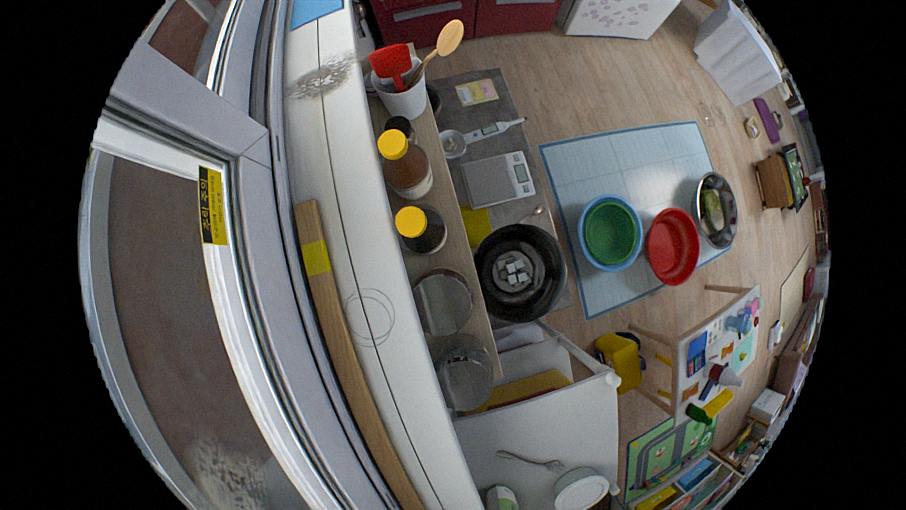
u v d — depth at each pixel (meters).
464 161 1.025
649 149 1.490
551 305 0.900
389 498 0.338
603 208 1.395
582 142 1.490
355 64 0.381
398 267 0.371
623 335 1.390
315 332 0.352
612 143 1.490
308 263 0.358
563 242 1.475
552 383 0.697
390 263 0.371
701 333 0.961
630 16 1.221
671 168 1.487
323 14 0.382
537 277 0.999
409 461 0.361
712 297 1.461
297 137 0.377
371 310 0.369
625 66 1.513
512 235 0.967
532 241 0.974
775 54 0.959
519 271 0.993
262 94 0.355
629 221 1.378
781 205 1.180
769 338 1.421
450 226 0.596
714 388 0.949
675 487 1.277
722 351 0.953
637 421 1.436
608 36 1.506
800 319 1.437
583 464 0.488
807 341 0.978
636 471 1.412
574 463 0.489
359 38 0.857
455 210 0.597
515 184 0.998
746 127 1.481
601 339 1.421
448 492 0.359
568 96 1.503
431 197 0.598
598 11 1.210
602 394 0.495
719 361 0.954
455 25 0.375
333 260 0.371
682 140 1.494
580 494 0.424
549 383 0.703
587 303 1.461
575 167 1.485
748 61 0.956
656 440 1.422
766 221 1.479
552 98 1.502
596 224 1.471
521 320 0.899
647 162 1.487
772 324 1.446
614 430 0.491
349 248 0.373
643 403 1.440
